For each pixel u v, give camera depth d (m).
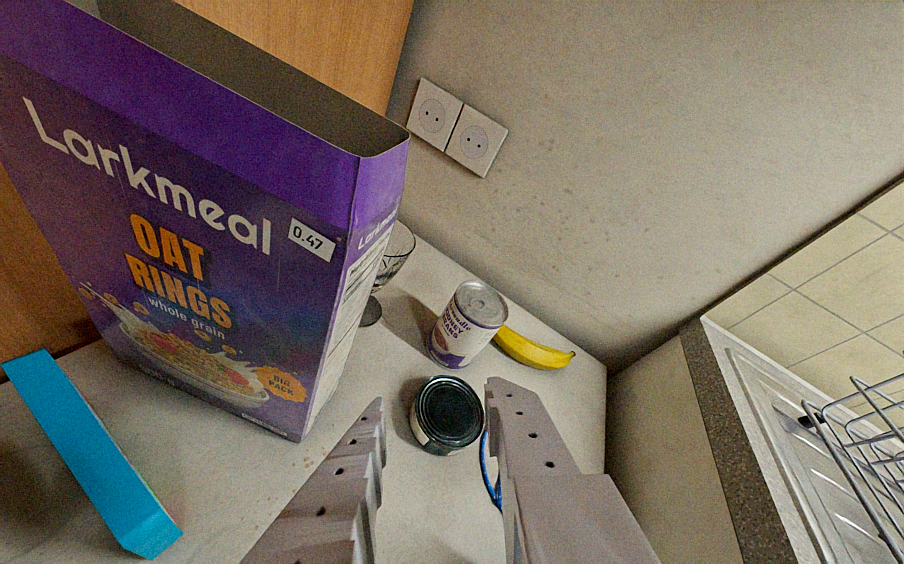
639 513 0.356
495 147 0.487
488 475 0.343
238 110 0.112
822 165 0.350
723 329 0.467
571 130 0.439
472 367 0.441
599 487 0.051
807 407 0.350
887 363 0.402
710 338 0.435
